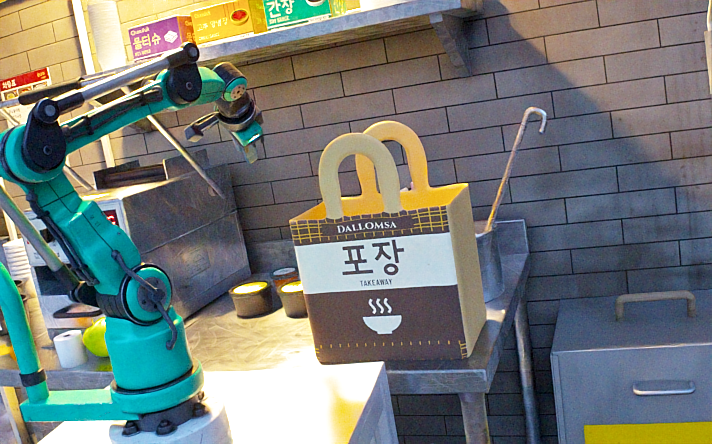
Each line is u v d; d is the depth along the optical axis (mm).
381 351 1077
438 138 1584
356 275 1062
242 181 1783
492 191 1572
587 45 1427
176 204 1488
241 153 1765
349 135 1012
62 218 722
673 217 1450
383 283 1050
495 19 1478
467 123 1554
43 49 1902
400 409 1788
